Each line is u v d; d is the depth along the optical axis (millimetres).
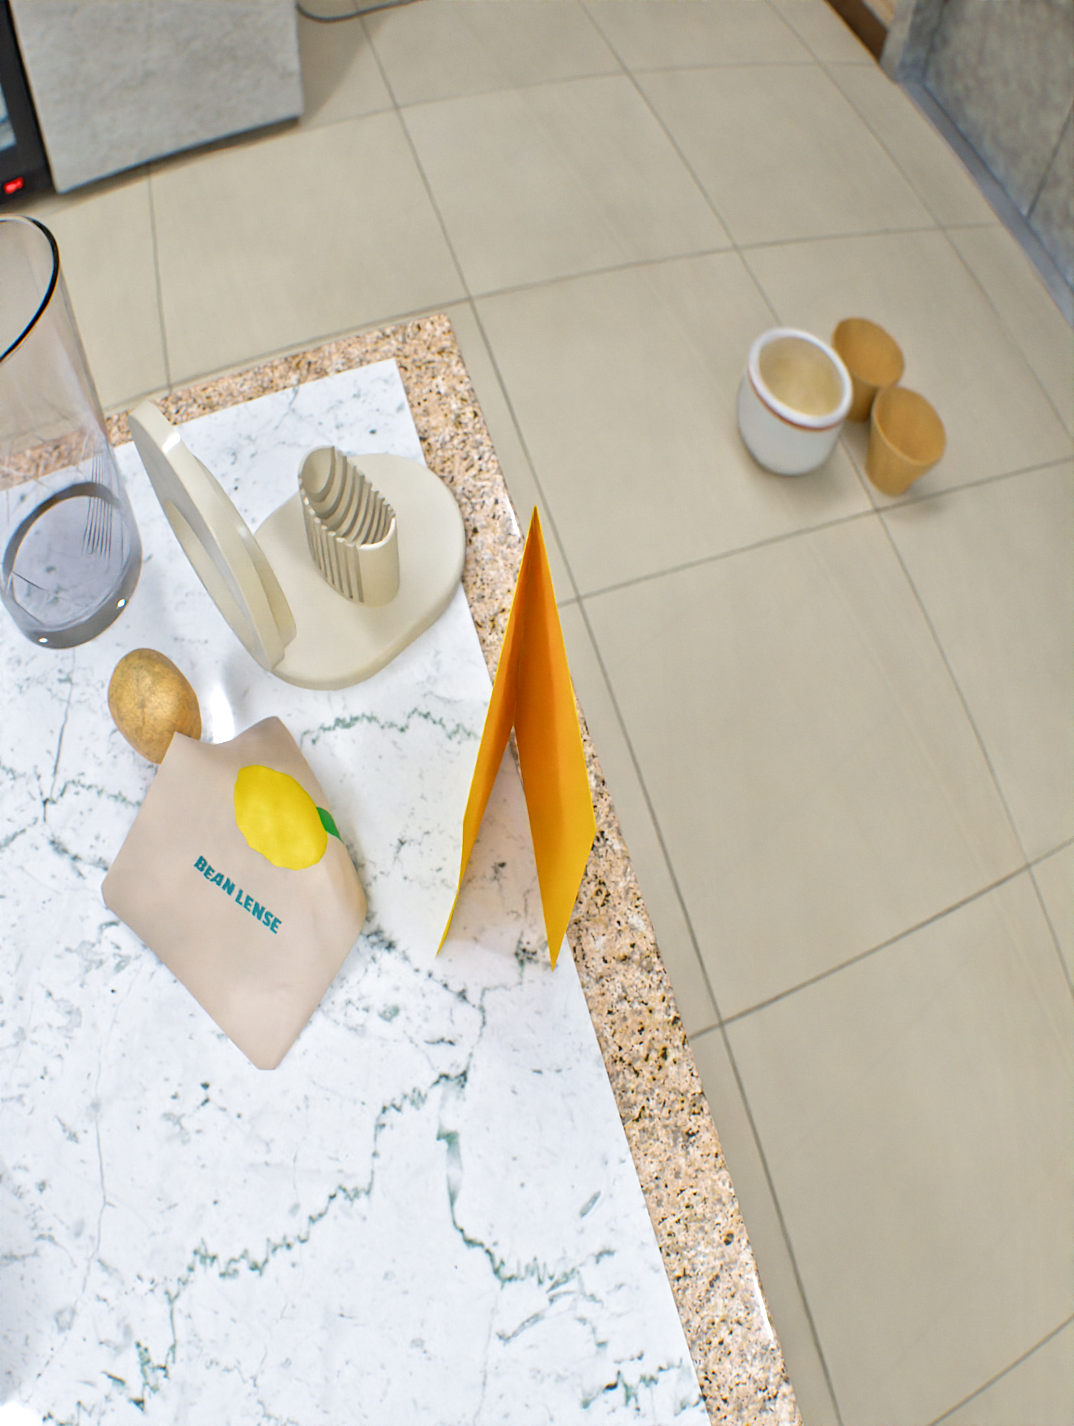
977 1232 1228
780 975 1370
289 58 1862
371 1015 433
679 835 1443
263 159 1989
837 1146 1278
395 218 1915
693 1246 401
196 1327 375
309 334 1780
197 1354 371
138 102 1799
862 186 2069
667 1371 378
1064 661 1597
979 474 1745
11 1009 421
